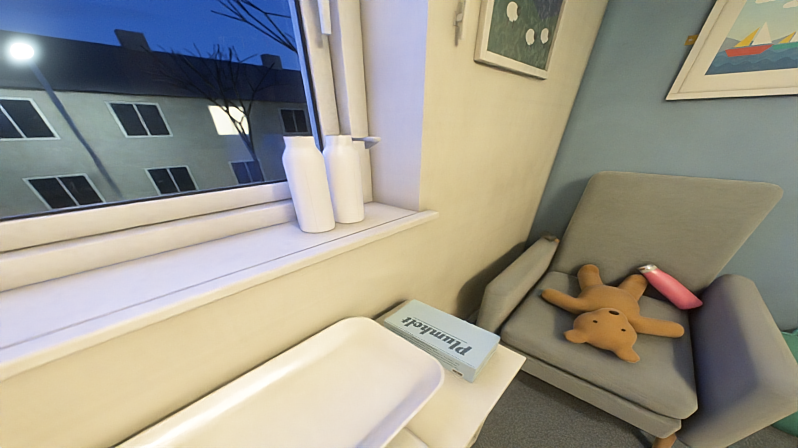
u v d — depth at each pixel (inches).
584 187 49.11
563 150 48.59
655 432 29.03
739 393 23.45
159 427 15.22
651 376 28.19
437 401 19.33
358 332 23.29
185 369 15.91
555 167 50.66
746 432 24.16
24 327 11.28
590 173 47.54
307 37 19.90
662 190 37.50
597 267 45.17
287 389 18.62
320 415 16.93
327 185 19.85
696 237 36.79
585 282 41.10
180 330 14.75
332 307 23.00
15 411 11.32
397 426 15.17
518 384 42.86
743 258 40.09
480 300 54.87
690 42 34.27
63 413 12.55
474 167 30.19
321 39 20.55
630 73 38.92
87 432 13.61
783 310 39.88
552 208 54.37
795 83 30.71
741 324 28.22
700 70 34.57
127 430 15.00
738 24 31.33
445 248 33.57
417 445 15.51
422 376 19.22
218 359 17.21
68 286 14.18
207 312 15.40
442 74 20.65
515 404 39.79
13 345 10.47
